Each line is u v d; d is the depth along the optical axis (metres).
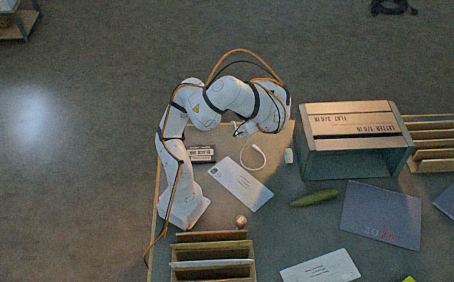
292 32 3.344
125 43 3.256
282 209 1.289
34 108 2.750
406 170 1.391
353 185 1.344
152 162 2.424
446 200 1.302
